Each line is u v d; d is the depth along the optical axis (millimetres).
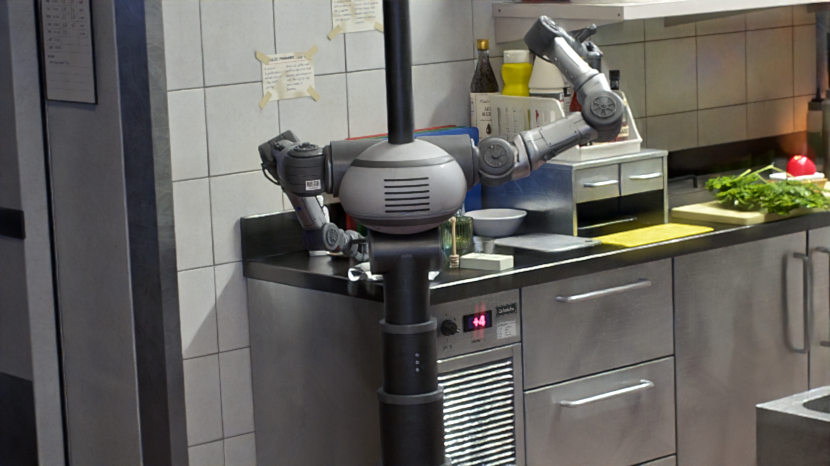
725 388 5126
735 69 5900
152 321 4776
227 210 4829
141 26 4653
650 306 4928
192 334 4798
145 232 4750
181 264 4761
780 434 3429
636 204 5193
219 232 4820
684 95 5776
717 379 5104
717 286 5073
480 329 4588
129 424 4914
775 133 6035
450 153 4139
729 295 5104
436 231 4167
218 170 4802
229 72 4797
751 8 5452
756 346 5186
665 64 5716
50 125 5013
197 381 4819
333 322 4632
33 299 5044
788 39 6034
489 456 4651
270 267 4780
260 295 4832
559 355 4751
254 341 4874
